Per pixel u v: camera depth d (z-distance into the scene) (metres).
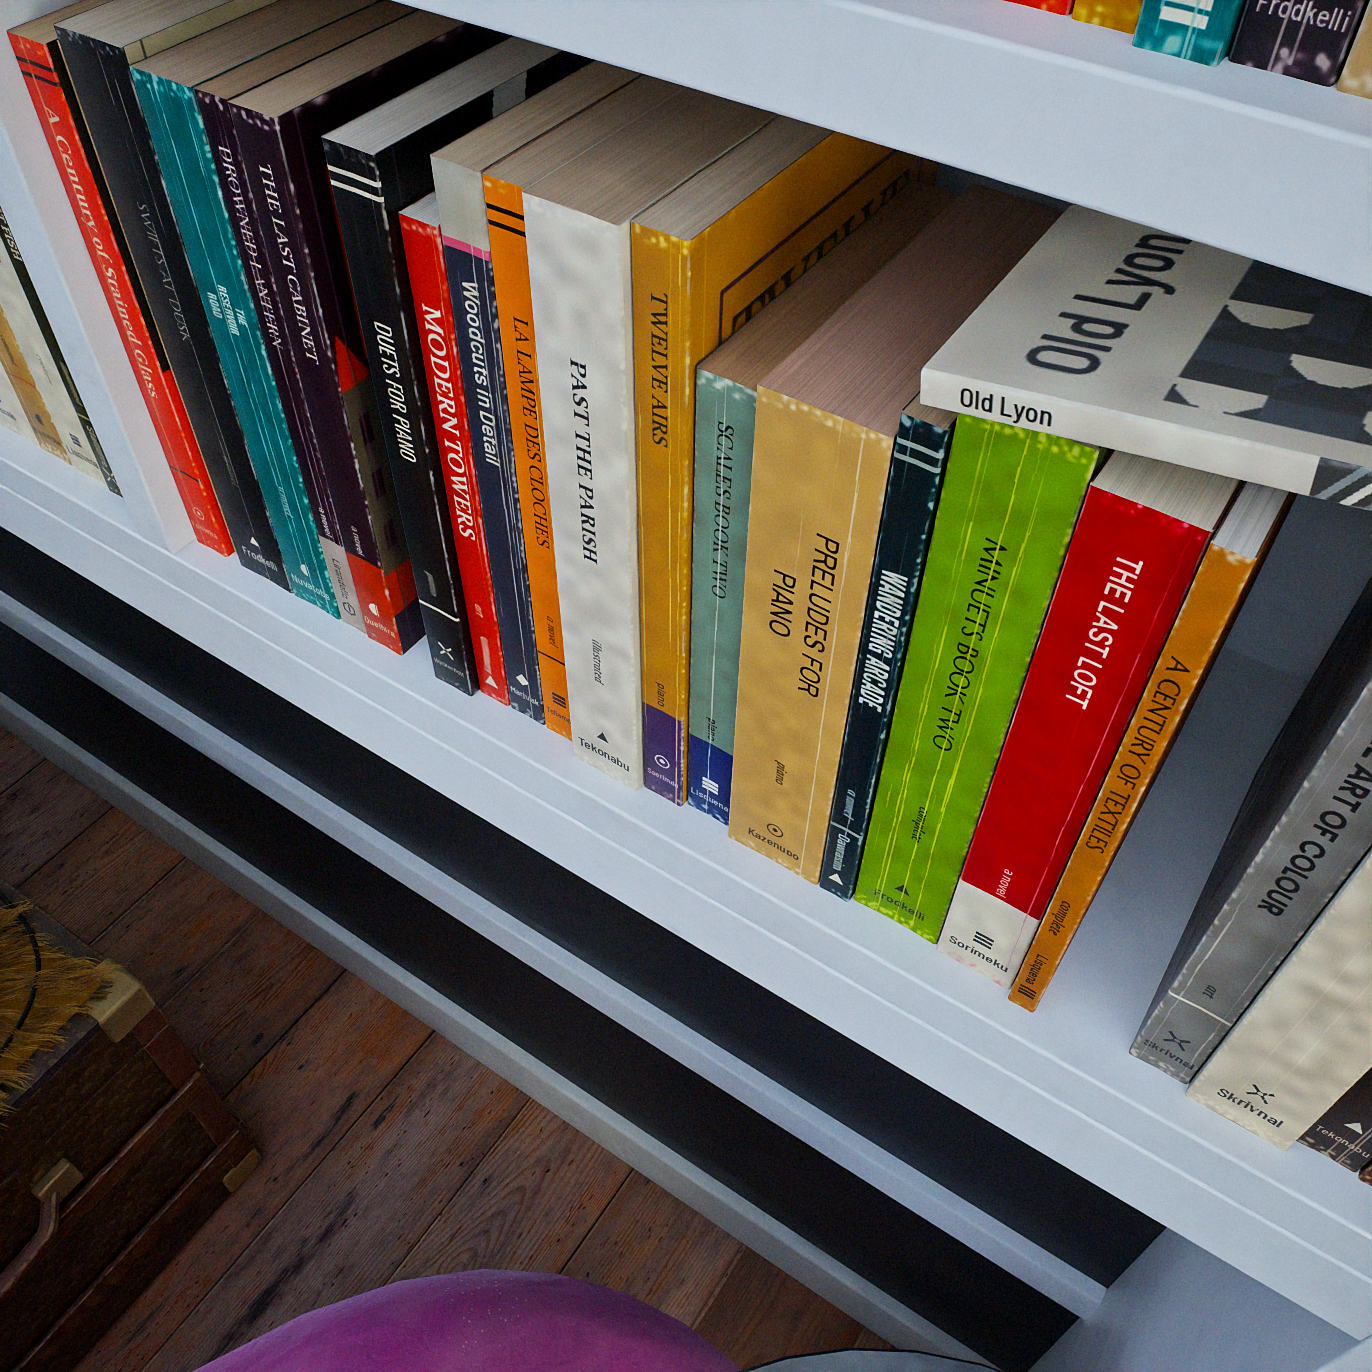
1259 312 0.287
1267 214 0.210
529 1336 0.744
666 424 0.353
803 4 0.233
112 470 0.557
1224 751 0.509
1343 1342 0.440
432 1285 0.762
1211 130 0.207
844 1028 0.493
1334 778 0.298
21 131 0.432
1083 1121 0.434
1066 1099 0.433
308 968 1.702
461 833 1.194
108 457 0.551
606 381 0.350
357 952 1.617
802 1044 1.060
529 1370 0.732
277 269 0.409
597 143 0.340
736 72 0.251
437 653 0.517
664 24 0.253
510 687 0.510
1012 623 0.328
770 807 0.449
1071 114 0.218
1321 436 0.250
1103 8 0.220
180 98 0.382
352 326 0.426
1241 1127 0.405
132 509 0.572
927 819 0.405
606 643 0.437
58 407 0.587
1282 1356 0.498
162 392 0.511
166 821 1.752
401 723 0.549
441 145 0.367
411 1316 0.727
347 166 0.356
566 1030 1.388
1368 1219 0.385
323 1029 1.643
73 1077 1.143
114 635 1.412
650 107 0.362
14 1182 1.135
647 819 0.484
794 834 0.451
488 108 0.377
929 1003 0.444
